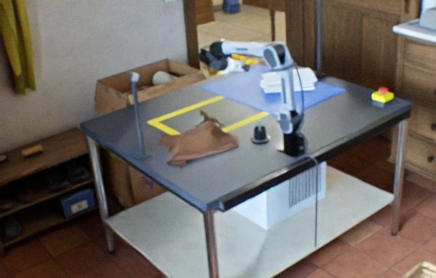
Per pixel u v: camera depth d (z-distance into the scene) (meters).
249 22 6.993
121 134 2.587
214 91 2.961
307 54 4.414
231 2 7.353
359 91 2.848
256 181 2.151
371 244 2.981
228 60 2.454
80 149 3.177
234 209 2.953
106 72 3.463
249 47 2.245
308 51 4.394
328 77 3.045
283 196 2.782
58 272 2.940
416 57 3.128
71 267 2.972
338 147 2.368
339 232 2.720
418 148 3.328
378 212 3.237
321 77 3.042
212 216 2.086
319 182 2.930
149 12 3.506
